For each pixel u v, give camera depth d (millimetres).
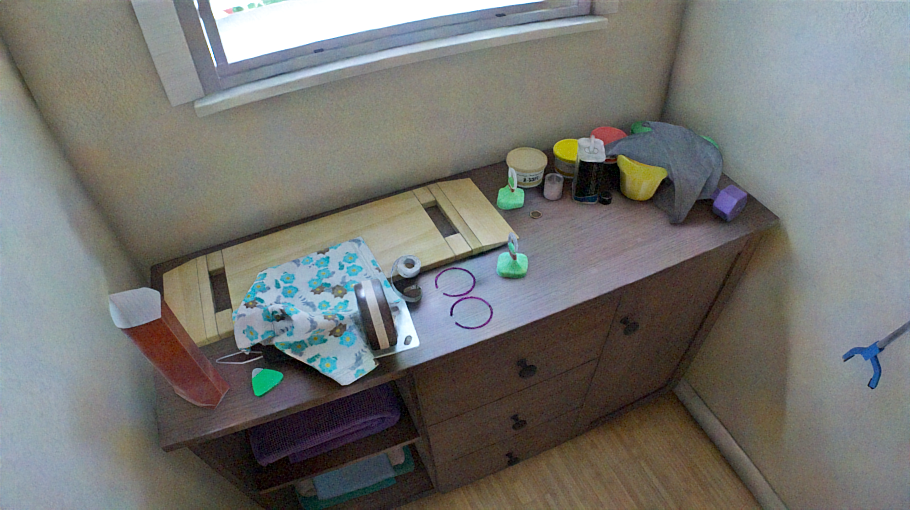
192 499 736
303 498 1209
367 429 1018
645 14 971
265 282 811
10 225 492
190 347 614
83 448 491
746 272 1100
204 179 848
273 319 736
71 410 500
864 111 704
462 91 941
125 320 594
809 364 981
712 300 1102
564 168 1017
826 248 868
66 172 694
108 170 757
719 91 999
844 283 847
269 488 943
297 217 989
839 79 728
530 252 887
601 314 889
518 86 982
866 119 706
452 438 1013
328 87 830
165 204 846
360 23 874
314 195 970
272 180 909
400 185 1038
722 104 1005
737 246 946
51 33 580
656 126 946
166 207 851
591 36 962
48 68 608
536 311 796
